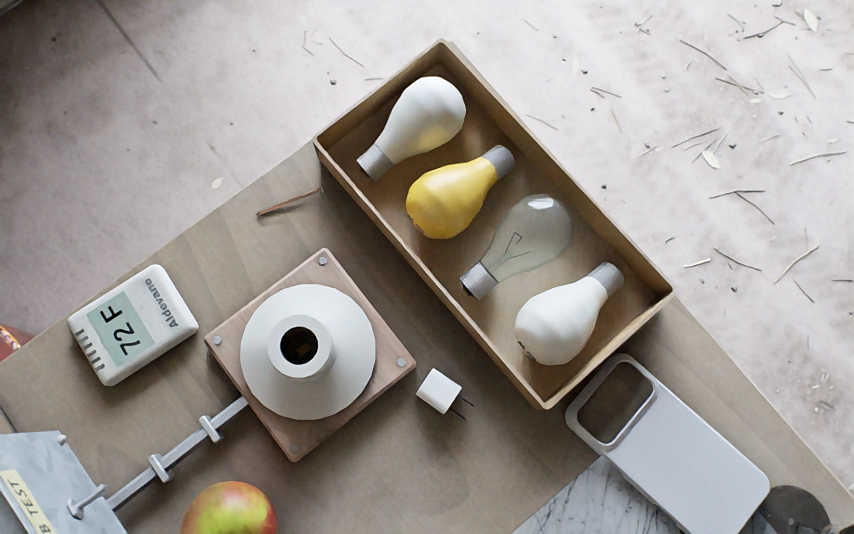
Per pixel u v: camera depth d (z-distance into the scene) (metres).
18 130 1.575
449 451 0.572
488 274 0.572
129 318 0.572
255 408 0.558
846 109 1.624
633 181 1.576
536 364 0.586
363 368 0.556
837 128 1.613
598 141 1.595
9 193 1.543
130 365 0.565
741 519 0.553
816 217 1.566
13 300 1.491
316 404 0.547
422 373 0.585
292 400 0.546
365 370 0.556
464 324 0.579
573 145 1.592
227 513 0.497
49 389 0.577
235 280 0.600
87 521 0.464
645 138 1.599
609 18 1.664
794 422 1.467
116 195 1.546
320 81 1.615
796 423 1.466
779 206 1.570
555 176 0.601
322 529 0.557
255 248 0.606
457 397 0.582
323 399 0.547
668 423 0.568
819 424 1.467
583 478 0.569
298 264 0.604
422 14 1.657
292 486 0.564
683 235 1.551
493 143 0.628
